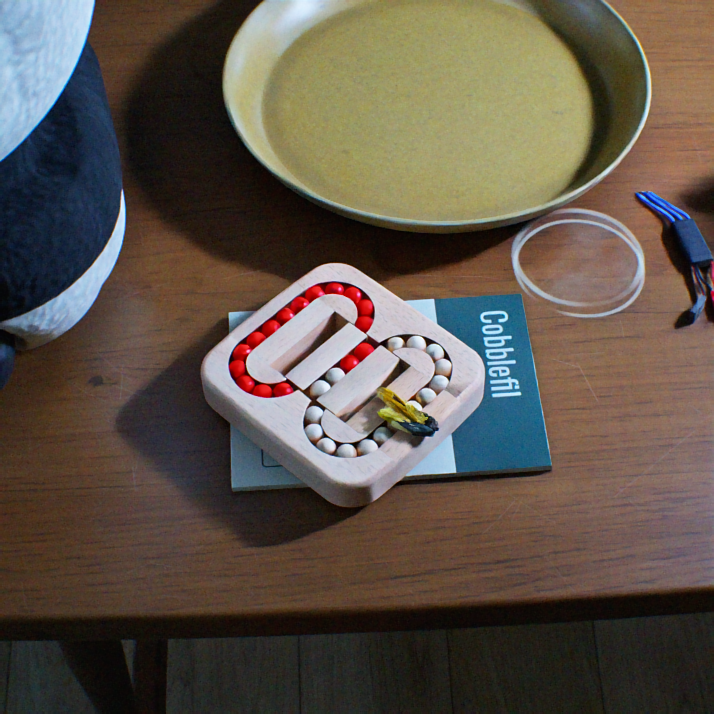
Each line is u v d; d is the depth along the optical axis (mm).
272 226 756
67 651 910
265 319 689
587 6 833
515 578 624
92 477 660
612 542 634
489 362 693
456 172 769
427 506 648
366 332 687
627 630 1428
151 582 625
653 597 619
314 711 1380
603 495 649
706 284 722
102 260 668
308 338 686
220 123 807
